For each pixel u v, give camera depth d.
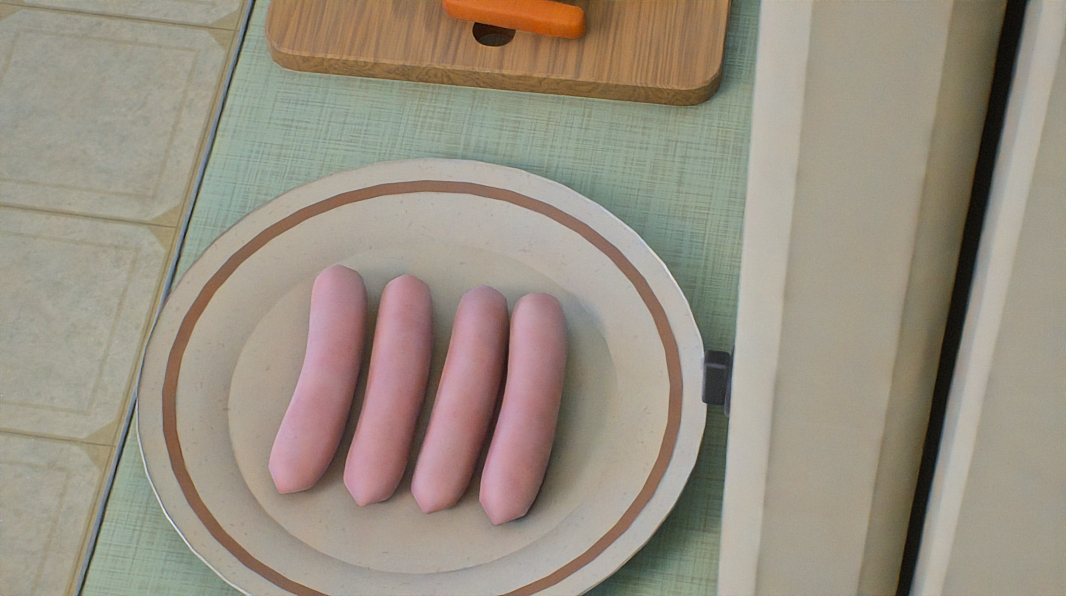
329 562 1.211
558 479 1.238
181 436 1.241
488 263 1.305
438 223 1.311
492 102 1.368
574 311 1.288
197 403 1.253
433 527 1.226
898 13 0.200
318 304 1.267
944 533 0.240
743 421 0.254
